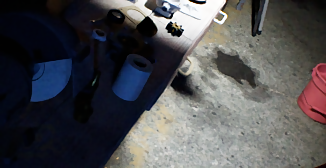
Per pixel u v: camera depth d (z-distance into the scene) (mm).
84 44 2065
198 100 3730
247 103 3945
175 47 2370
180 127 3447
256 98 4041
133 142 3178
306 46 5001
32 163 1605
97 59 2087
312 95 4105
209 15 2707
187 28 2529
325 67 4231
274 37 4871
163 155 3201
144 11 2483
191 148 3346
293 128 3954
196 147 3372
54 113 1788
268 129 3819
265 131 3787
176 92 3694
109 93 1972
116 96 1976
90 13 2293
